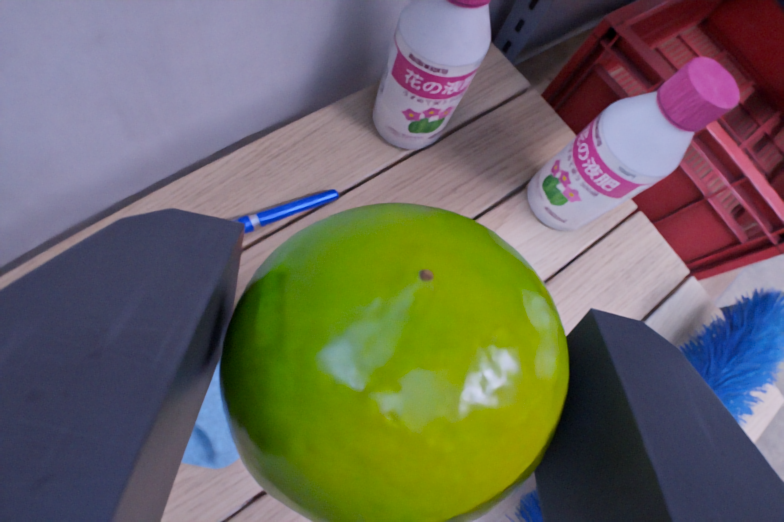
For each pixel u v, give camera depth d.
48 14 0.231
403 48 0.354
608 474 0.059
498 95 0.515
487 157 0.487
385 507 0.052
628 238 0.488
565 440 0.070
